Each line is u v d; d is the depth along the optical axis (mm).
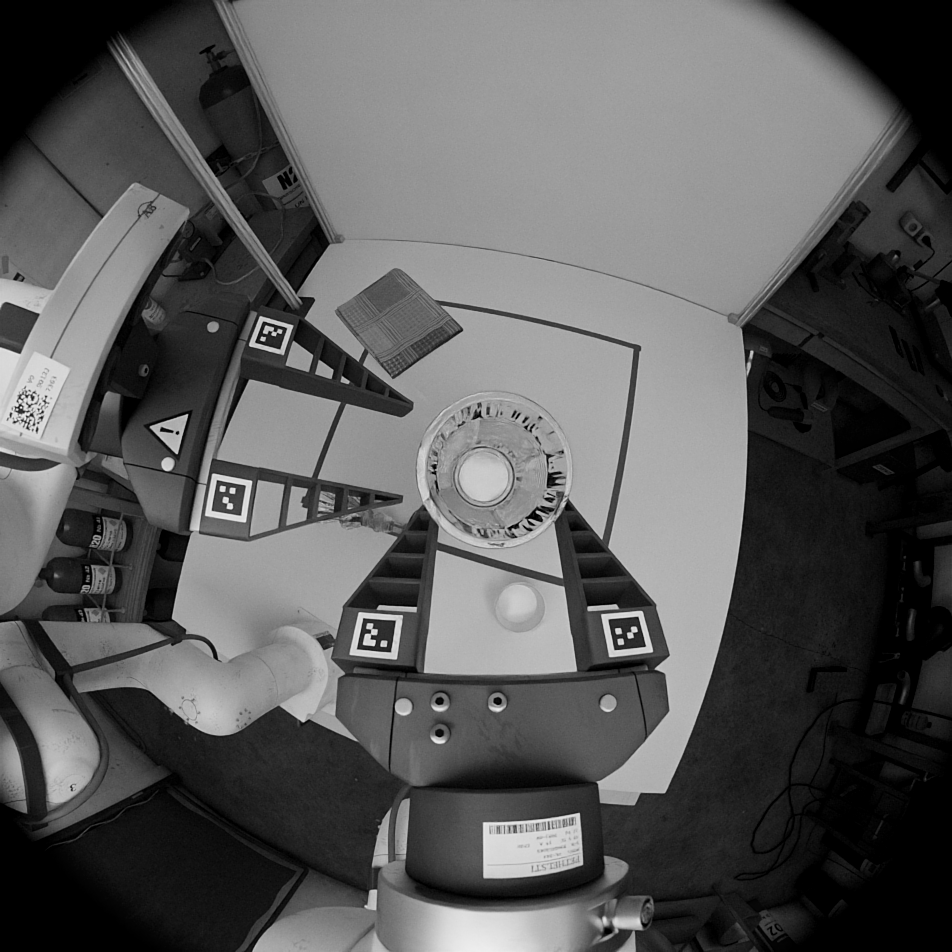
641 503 529
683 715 439
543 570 516
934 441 849
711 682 1188
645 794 1081
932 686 701
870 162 154
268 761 1209
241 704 264
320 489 151
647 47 194
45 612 498
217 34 394
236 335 135
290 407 612
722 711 1145
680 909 744
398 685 100
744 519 1346
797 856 774
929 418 589
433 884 51
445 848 58
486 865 52
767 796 970
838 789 800
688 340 594
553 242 606
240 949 391
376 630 121
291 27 204
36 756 57
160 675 238
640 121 308
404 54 273
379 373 613
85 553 781
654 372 581
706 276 537
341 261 699
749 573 1286
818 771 946
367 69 298
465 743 86
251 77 274
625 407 568
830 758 953
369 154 473
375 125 408
